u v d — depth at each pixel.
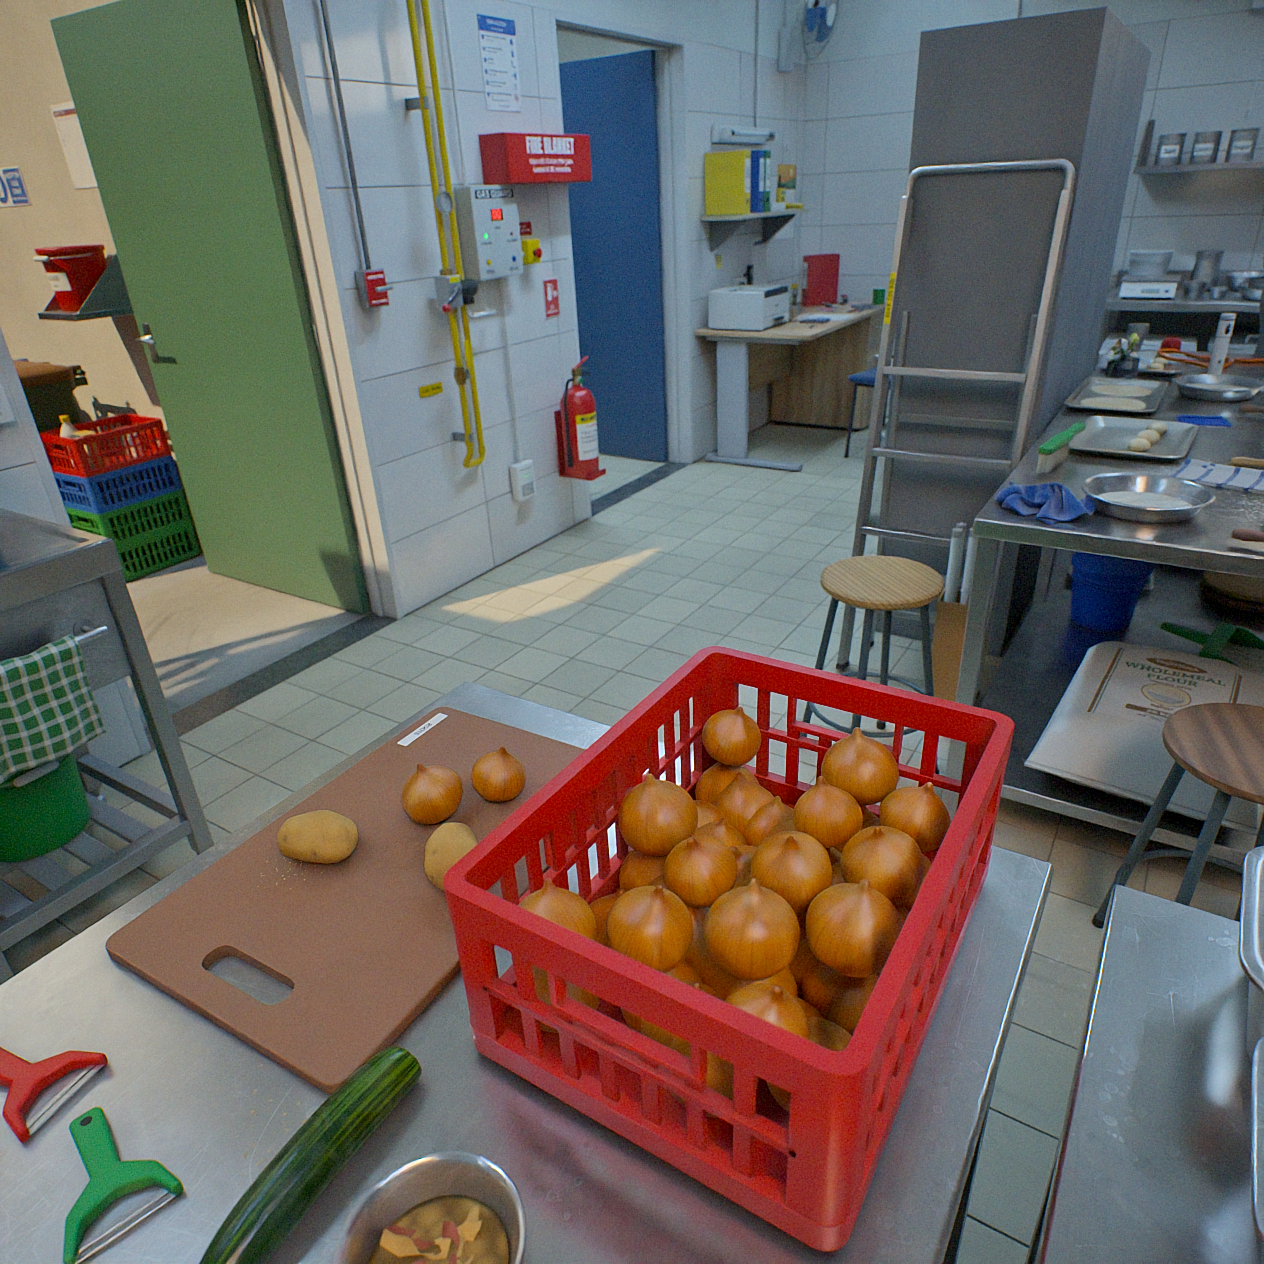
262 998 0.725
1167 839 1.849
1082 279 2.709
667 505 4.500
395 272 3.047
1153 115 4.567
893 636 3.091
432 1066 0.661
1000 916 0.769
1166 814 1.888
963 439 2.698
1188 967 0.710
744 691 2.800
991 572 1.819
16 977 0.758
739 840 0.794
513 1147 0.601
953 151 2.402
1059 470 2.042
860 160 5.399
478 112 3.217
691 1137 0.558
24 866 1.948
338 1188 0.582
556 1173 0.584
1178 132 4.541
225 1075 0.662
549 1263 0.535
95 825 2.333
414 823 0.901
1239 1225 0.536
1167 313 4.879
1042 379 2.513
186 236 3.089
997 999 0.691
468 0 3.073
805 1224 0.521
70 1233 0.552
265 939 0.767
